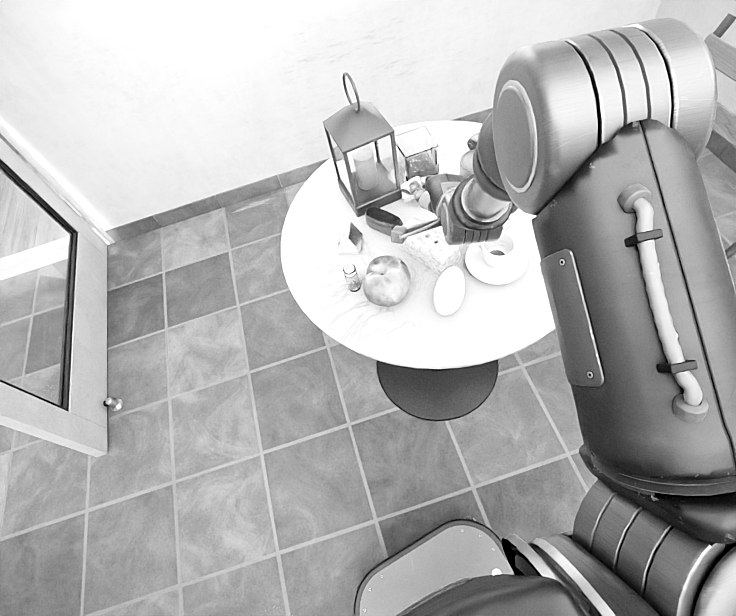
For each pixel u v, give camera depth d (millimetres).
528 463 1333
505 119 246
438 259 813
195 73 1574
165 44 1472
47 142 1618
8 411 1178
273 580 1267
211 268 1908
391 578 1020
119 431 1575
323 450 1440
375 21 1606
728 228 1653
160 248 2014
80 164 1723
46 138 1605
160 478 1466
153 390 1641
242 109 1735
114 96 1557
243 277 1856
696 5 1716
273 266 1864
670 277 196
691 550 196
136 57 1478
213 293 1836
